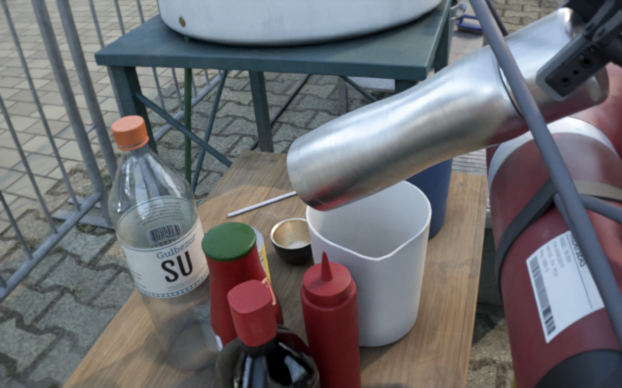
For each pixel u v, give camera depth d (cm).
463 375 59.9
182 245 53.3
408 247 55.1
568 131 36.5
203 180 198.1
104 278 157.8
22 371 129.9
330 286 49.6
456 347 63.3
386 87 204.2
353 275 56.3
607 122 41.9
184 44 109.5
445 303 69.3
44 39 139.5
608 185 29.6
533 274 27.3
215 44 107.6
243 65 101.3
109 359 65.7
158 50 108.1
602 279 18.5
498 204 36.0
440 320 67.0
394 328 62.7
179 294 55.9
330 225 67.2
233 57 101.0
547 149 20.6
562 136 35.9
